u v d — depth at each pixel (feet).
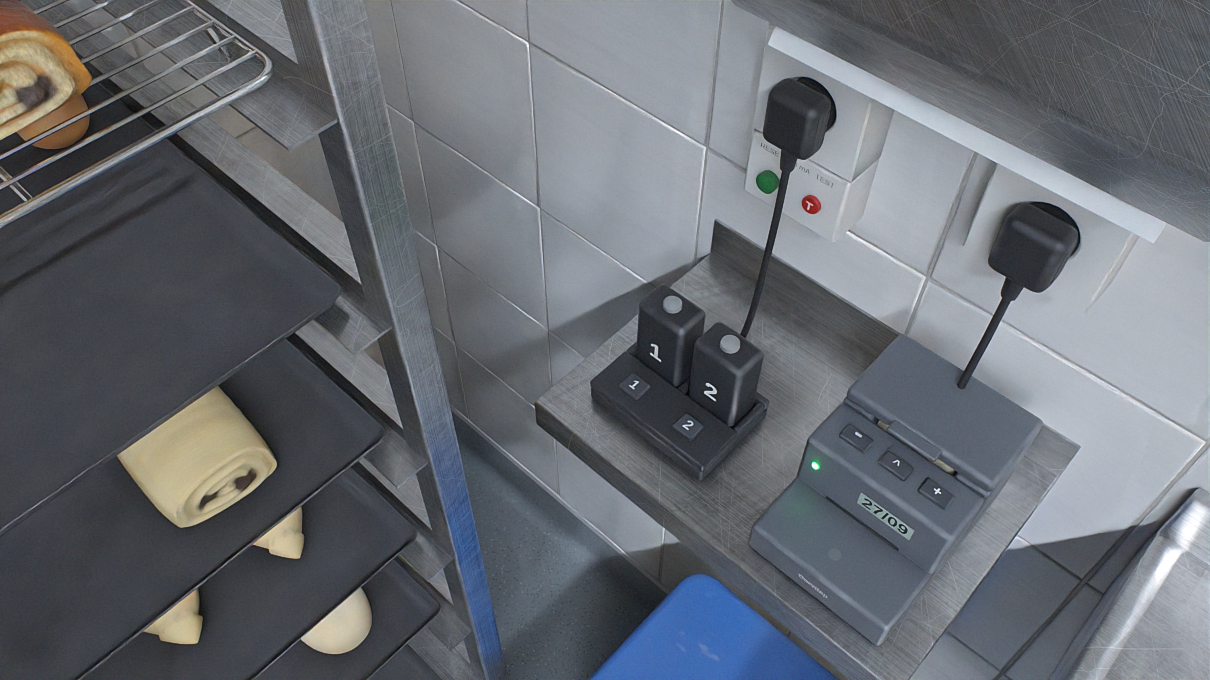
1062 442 2.309
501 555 5.209
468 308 4.351
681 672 3.449
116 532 1.990
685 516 2.317
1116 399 2.134
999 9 1.329
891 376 2.184
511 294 3.956
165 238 1.861
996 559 2.254
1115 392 2.125
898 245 2.317
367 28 1.319
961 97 1.526
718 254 2.816
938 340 2.410
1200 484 2.112
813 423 2.479
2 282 1.791
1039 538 2.581
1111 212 1.580
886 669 2.096
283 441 2.124
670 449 2.381
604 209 3.110
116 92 2.107
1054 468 2.378
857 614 2.093
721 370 2.275
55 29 1.258
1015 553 2.686
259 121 1.373
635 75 2.620
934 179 2.128
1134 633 2.071
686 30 2.389
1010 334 2.236
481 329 4.389
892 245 2.331
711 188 2.678
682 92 2.530
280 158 3.819
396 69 3.523
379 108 1.415
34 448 1.575
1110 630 2.069
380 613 2.846
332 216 1.831
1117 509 2.324
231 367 1.675
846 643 2.130
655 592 4.841
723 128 2.501
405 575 2.893
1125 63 1.254
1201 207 1.342
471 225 3.841
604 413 2.495
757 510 2.328
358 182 1.468
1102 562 2.477
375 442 2.113
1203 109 1.220
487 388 4.772
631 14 2.492
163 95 2.047
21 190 1.223
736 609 3.592
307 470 2.080
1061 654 2.810
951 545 2.014
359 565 2.443
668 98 2.582
